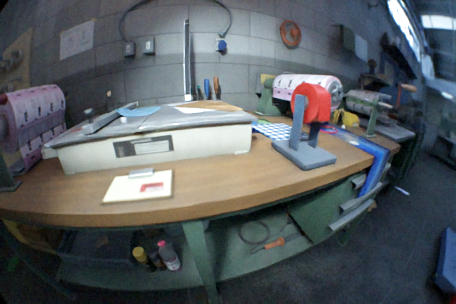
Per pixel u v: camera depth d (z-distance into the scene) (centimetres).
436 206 87.4
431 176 153.3
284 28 83.7
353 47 98.5
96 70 64.1
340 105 120.9
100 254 63.7
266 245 81.9
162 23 66.7
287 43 88.9
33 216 14.0
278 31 88.2
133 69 73.3
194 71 86.0
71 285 43.2
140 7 56.7
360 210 64.4
